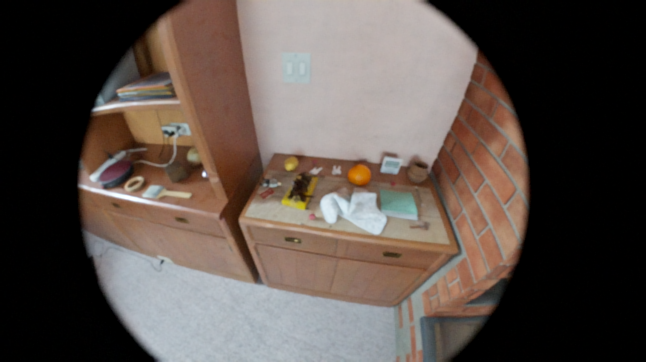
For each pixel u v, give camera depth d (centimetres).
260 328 109.5
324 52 70.5
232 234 88.0
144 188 86.2
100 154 95.3
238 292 125.0
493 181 51.7
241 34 70.2
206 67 55.8
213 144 66.3
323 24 64.0
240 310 116.8
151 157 105.5
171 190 85.1
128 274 129.3
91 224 132.6
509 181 44.9
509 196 44.5
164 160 102.3
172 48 41.8
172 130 102.0
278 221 72.5
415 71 68.4
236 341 103.8
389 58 67.5
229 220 83.7
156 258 139.4
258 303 120.2
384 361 95.4
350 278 95.5
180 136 105.7
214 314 114.3
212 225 84.7
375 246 72.8
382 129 87.1
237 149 83.7
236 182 86.6
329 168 96.1
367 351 99.9
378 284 95.2
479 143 59.4
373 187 85.8
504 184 46.9
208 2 48.3
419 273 81.4
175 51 42.6
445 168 80.9
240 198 91.7
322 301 121.3
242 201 94.2
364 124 87.2
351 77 74.9
